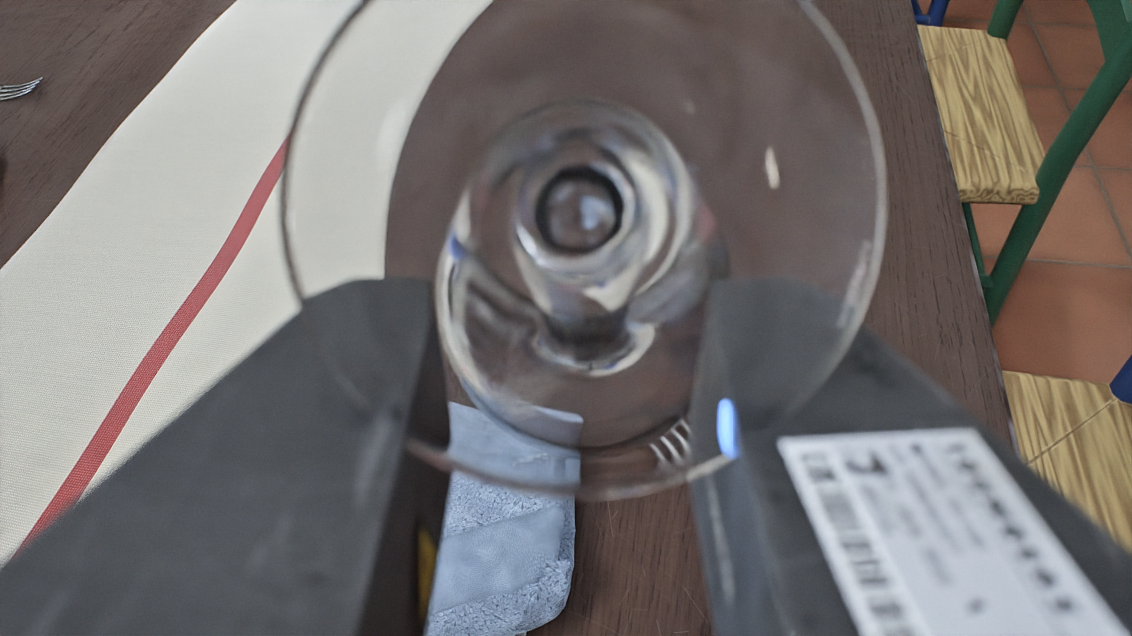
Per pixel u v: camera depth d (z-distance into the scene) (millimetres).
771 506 66
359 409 77
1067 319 1411
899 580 59
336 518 65
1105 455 734
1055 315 1419
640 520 398
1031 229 1027
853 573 60
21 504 423
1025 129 1060
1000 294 1120
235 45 732
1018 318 1420
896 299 483
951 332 464
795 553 62
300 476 69
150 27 768
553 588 321
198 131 644
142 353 490
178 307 514
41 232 572
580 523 399
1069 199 1616
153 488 68
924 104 611
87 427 455
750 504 68
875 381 80
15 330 509
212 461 71
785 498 66
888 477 68
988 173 1005
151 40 751
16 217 587
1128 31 831
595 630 363
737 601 73
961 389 437
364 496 67
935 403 77
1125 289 1449
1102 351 1360
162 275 535
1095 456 735
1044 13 2096
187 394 466
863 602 57
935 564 60
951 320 470
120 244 558
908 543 62
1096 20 962
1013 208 1608
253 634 56
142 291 526
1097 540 63
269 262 536
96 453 442
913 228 522
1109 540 63
